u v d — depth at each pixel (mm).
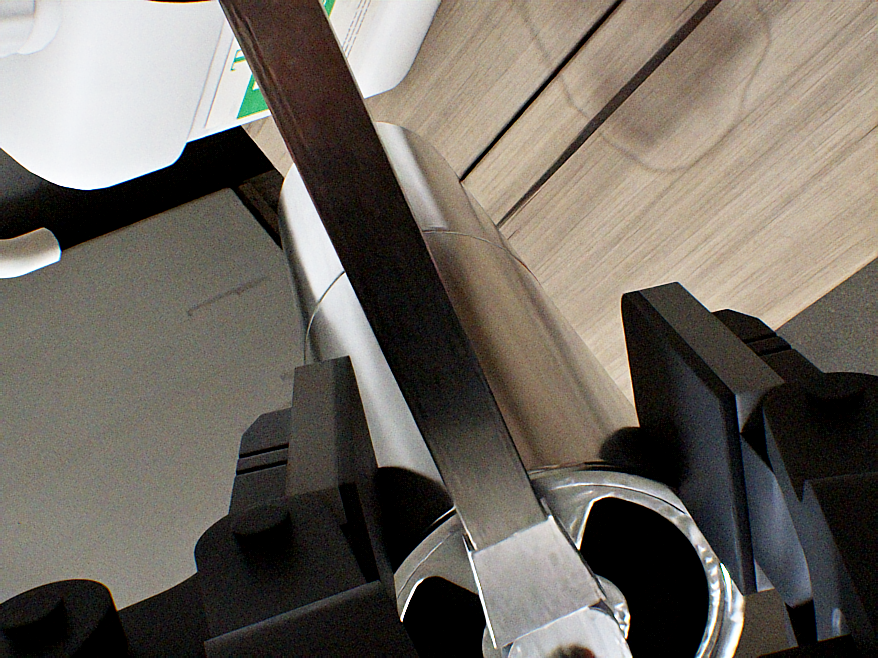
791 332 1283
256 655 67
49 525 991
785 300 455
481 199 522
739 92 433
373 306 100
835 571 68
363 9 440
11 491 988
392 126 278
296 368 130
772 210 444
